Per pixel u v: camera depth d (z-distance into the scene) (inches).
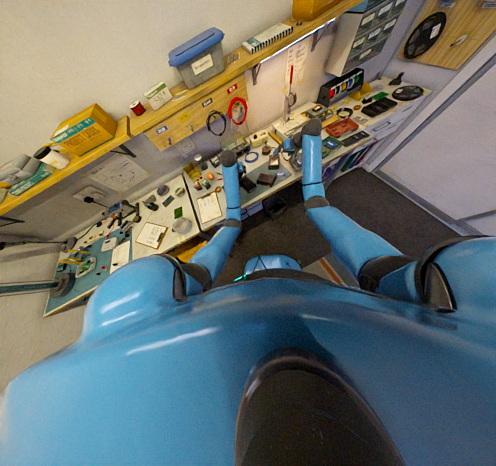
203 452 2.69
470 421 2.11
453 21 28.38
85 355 4.15
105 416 3.34
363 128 35.30
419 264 5.17
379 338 2.72
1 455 3.63
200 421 2.88
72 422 3.43
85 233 39.23
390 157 50.77
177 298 6.46
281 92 33.11
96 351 4.12
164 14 18.16
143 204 38.19
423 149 42.14
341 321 2.99
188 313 4.25
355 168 62.05
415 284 5.11
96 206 36.78
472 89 30.67
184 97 20.92
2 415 4.04
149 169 34.69
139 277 6.04
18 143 21.87
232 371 3.08
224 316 3.65
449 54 30.47
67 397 3.70
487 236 5.02
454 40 29.23
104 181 32.33
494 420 2.06
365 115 36.86
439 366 2.39
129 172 33.07
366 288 8.27
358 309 3.23
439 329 2.83
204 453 2.68
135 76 21.40
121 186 35.13
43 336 30.36
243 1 20.00
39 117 20.66
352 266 9.69
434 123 37.80
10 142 21.43
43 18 15.22
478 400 2.16
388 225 49.62
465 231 43.39
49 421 3.58
